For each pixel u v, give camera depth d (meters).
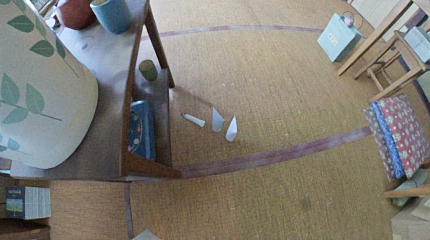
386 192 0.503
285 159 0.614
